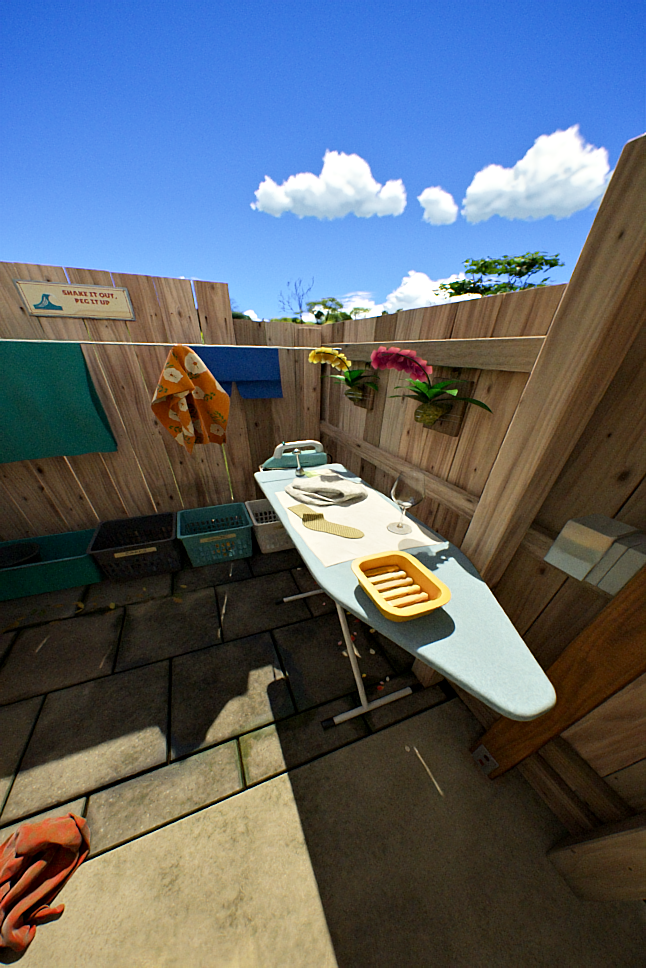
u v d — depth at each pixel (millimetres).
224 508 1975
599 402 583
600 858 643
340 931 675
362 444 1395
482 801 877
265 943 660
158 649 1301
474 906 710
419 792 892
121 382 1435
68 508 1675
